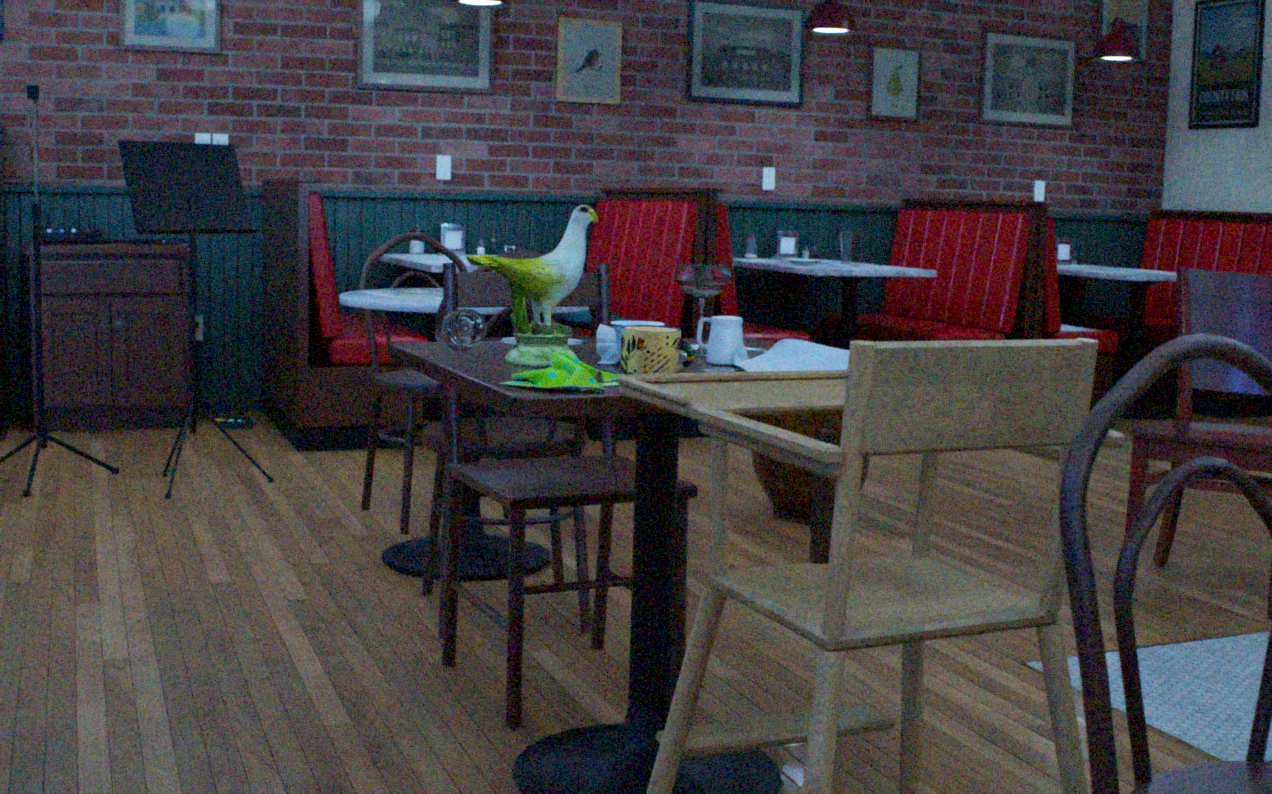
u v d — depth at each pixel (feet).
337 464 18.031
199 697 9.484
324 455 18.627
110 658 10.211
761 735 6.393
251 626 11.125
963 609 5.457
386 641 10.868
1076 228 27.416
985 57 26.114
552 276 7.626
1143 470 12.407
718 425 5.525
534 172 23.394
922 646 6.442
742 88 24.462
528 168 23.347
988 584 5.836
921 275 21.911
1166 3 27.550
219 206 16.394
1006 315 22.546
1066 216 27.199
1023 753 8.893
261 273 21.989
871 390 4.898
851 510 4.969
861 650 10.971
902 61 25.515
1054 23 26.648
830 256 25.538
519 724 9.167
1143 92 27.626
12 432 19.641
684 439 20.702
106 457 17.997
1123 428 22.957
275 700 9.492
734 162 24.656
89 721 8.951
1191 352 4.629
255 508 15.335
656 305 20.747
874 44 25.243
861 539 14.697
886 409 4.933
